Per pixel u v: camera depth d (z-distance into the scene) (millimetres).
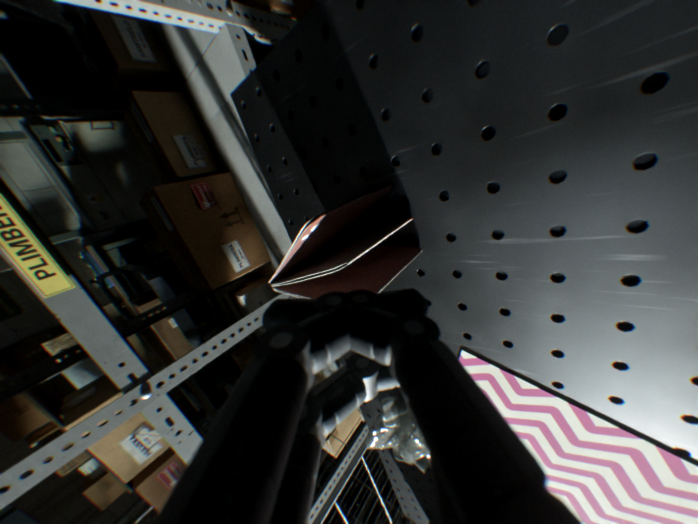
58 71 697
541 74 196
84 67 734
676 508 288
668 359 231
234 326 519
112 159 2220
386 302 99
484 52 209
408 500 802
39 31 671
